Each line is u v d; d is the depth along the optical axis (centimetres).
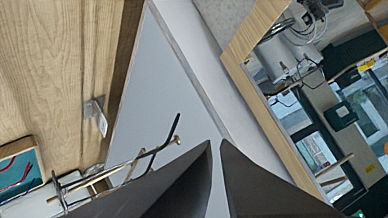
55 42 47.9
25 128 68.0
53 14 42.6
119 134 76.4
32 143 71.0
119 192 9.9
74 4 42.9
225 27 37.9
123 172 88.3
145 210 8.5
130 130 67.4
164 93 45.7
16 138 70.1
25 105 59.6
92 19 47.4
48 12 41.8
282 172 36.4
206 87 37.5
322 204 7.9
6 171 82.6
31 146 70.7
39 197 110.1
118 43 56.6
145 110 55.1
